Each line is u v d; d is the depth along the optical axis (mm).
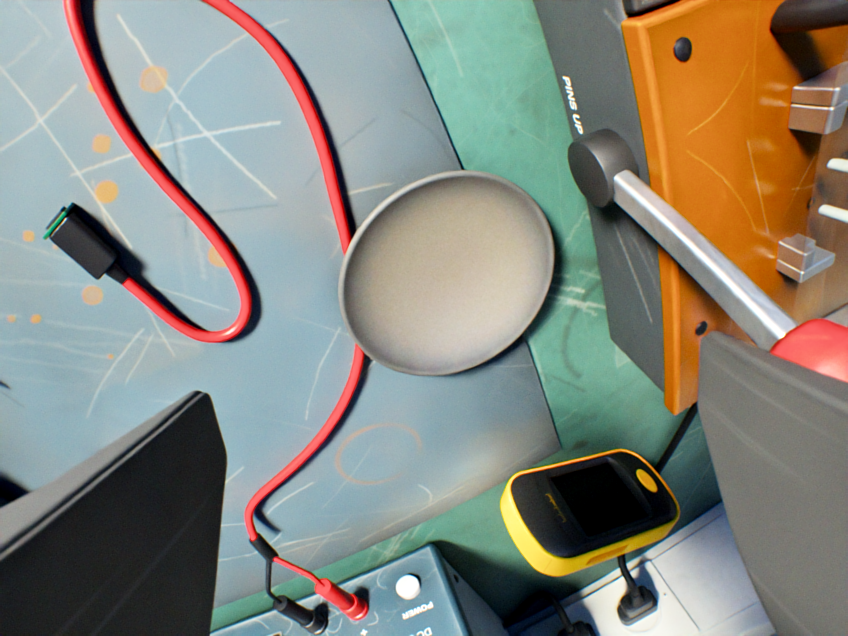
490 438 237
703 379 61
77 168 132
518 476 254
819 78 114
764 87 114
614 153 131
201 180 145
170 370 174
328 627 244
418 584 243
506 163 171
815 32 109
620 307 192
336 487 227
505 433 238
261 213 156
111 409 176
